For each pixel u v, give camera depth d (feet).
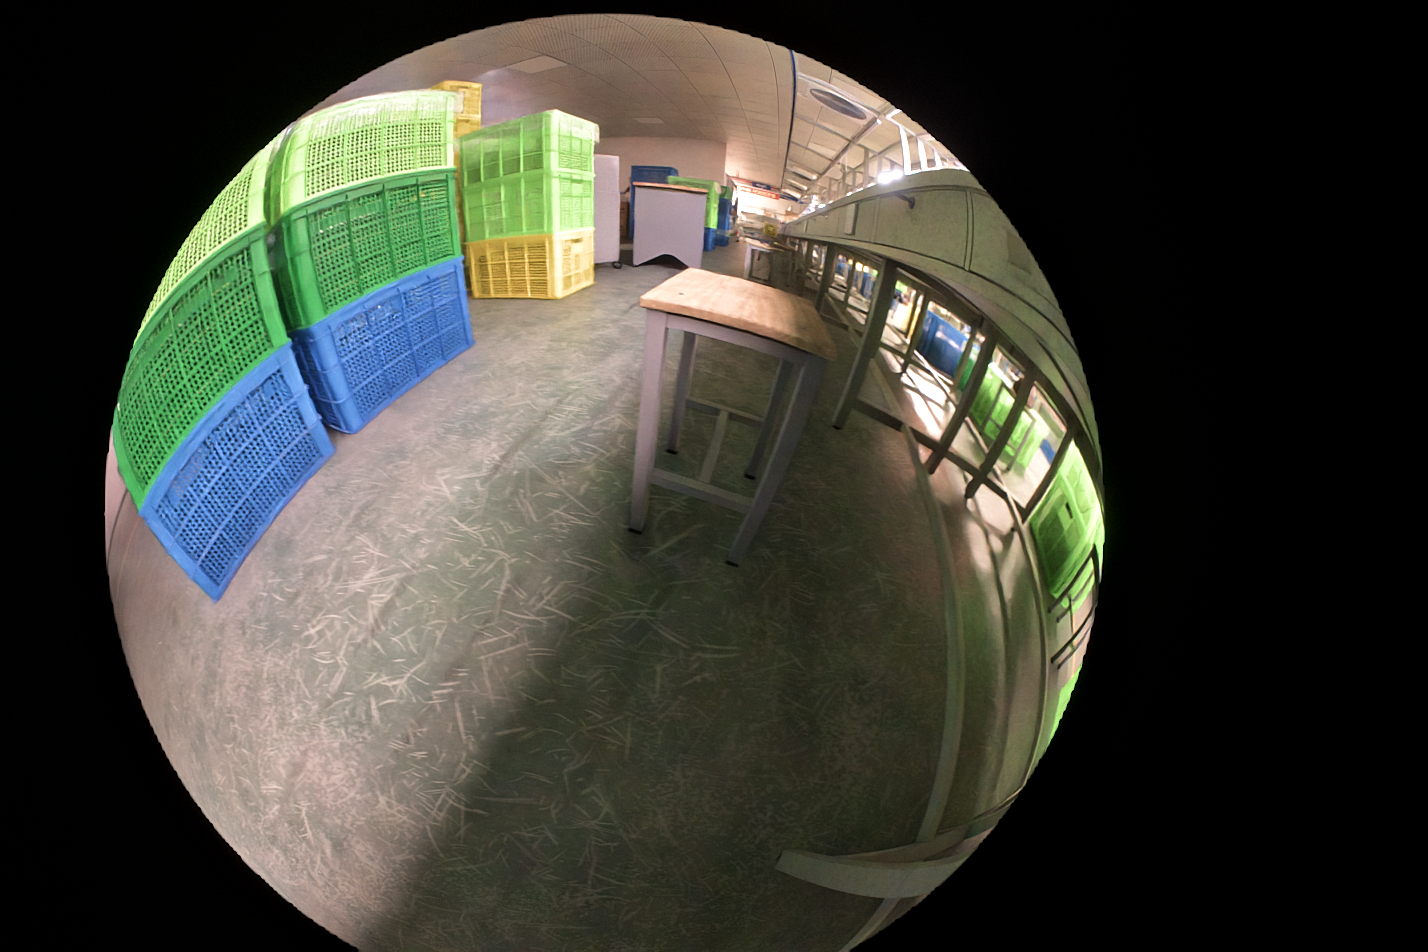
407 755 1.319
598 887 0.918
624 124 12.991
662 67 3.882
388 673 1.618
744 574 2.098
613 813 1.218
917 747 1.146
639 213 6.945
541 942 0.611
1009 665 1.205
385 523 2.328
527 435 2.956
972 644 1.501
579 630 1.875
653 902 0.839
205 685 1.082
